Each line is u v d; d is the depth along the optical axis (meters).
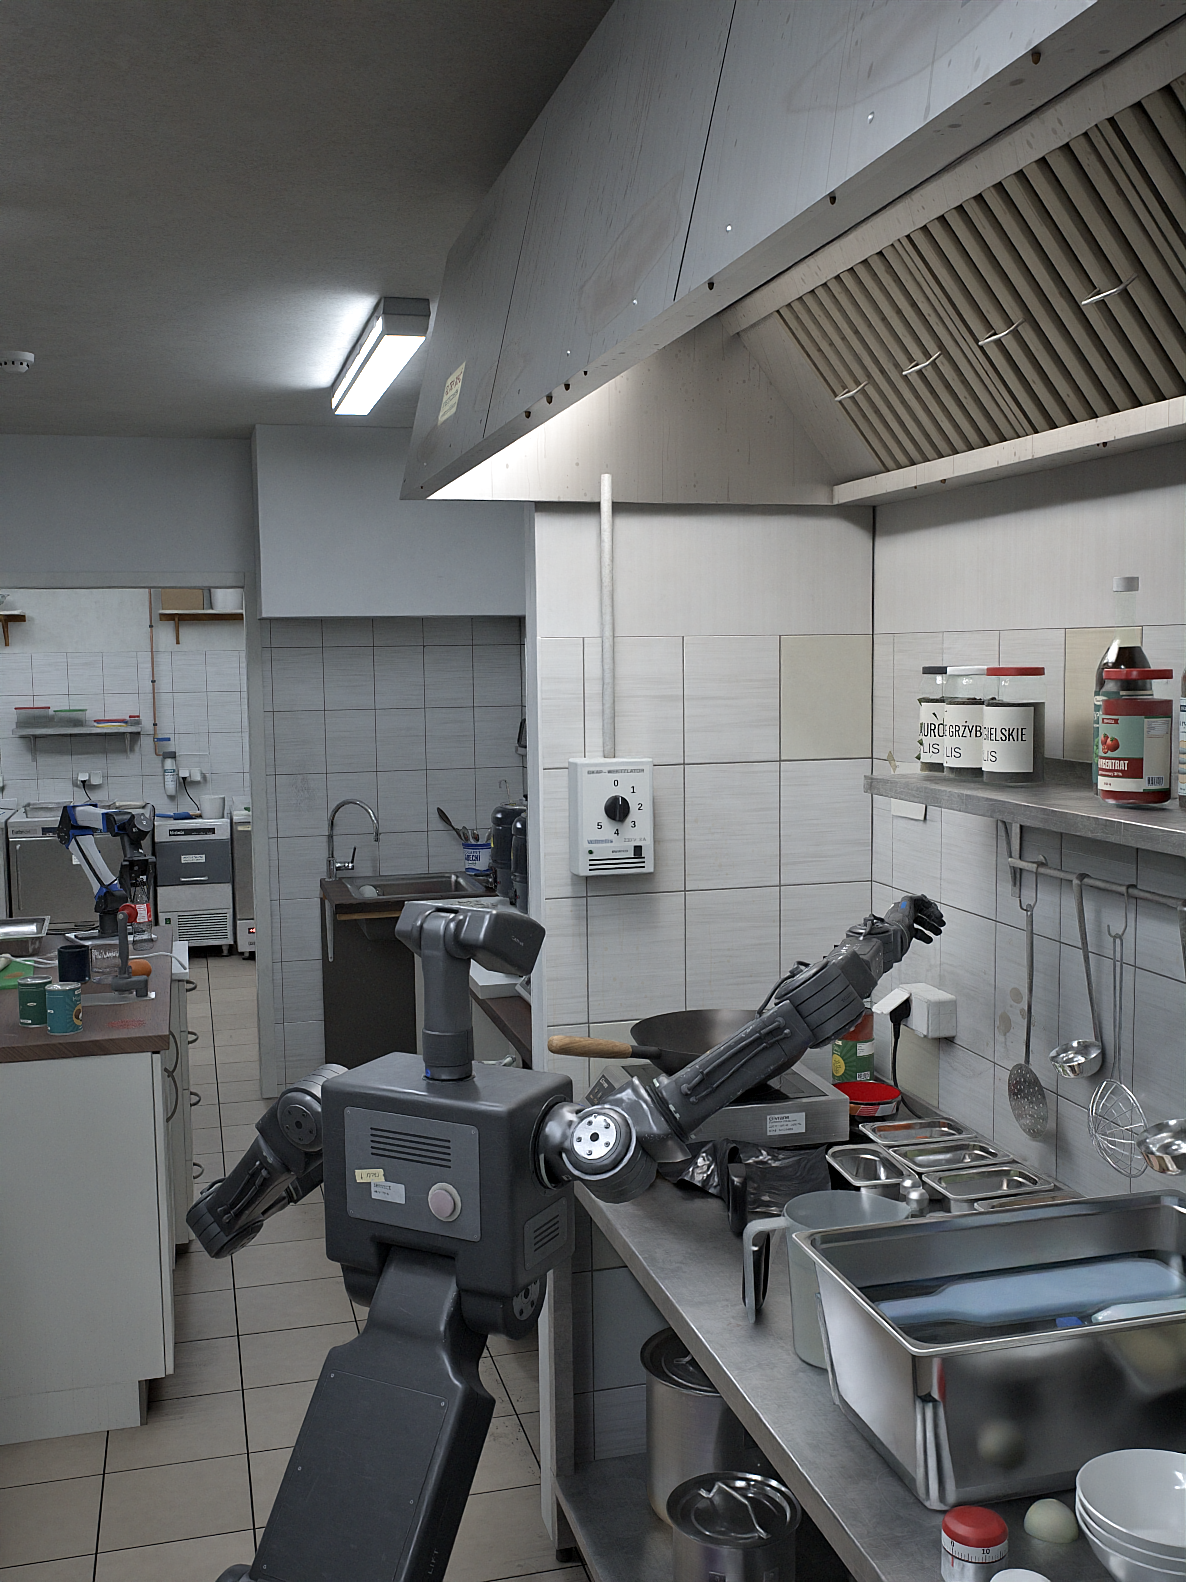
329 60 2.137
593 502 2.891
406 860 6.202
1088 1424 1.605
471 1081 1.922
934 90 0.805
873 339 2.478
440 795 6.214
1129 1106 2.278
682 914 3.009
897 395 2.548
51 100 2.276
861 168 0.885
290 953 6.115
